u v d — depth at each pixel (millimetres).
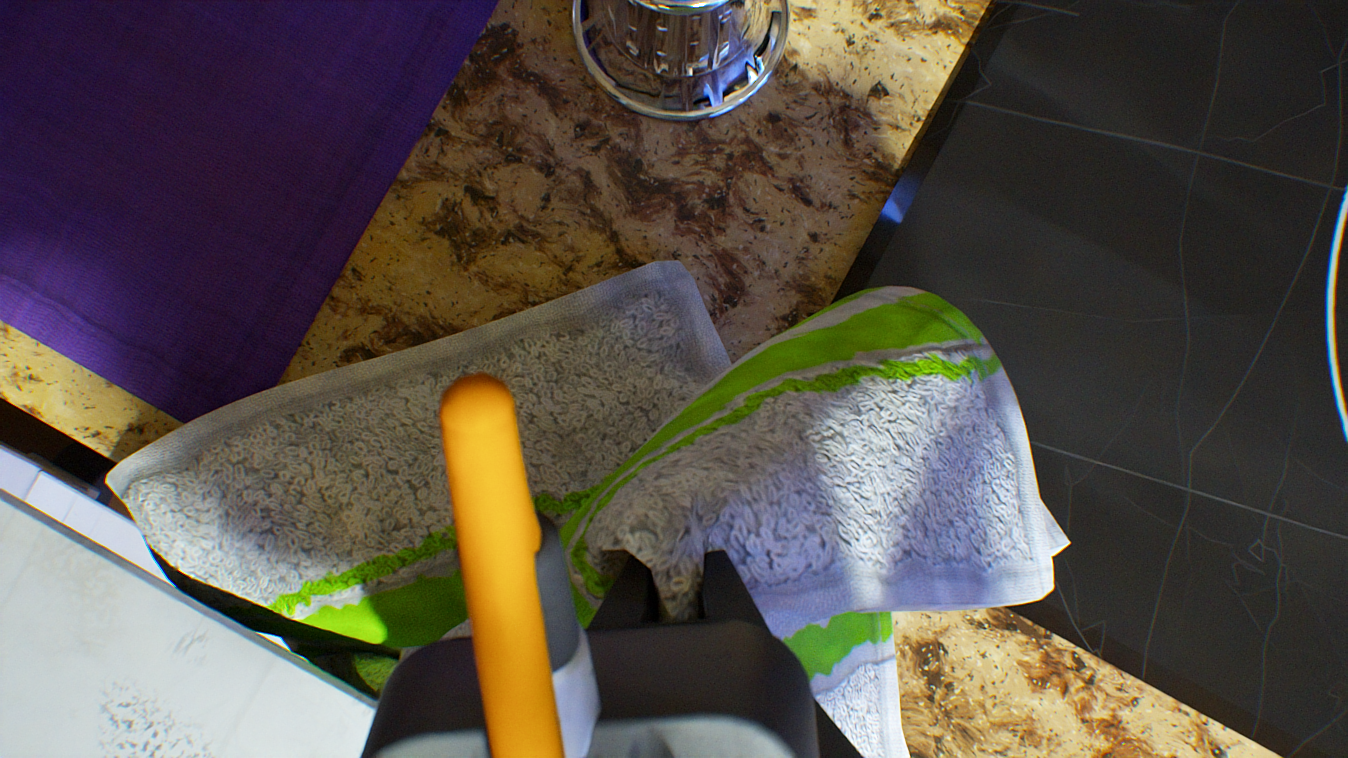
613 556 447
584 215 604
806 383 485
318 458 585
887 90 607
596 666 307
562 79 607
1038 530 513
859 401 487
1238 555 590
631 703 297
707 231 603
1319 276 598
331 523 582
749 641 311
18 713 578
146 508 589
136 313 600
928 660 592
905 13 609
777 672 307
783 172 605
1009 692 592
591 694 292
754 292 602
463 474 267
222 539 584
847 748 402
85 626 580
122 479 592
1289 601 589
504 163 605
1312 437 593
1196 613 589
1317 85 603
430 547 581
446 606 584
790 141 606
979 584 492
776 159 605
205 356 599
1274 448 593
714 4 540
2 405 1525
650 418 589
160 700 579
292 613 592
